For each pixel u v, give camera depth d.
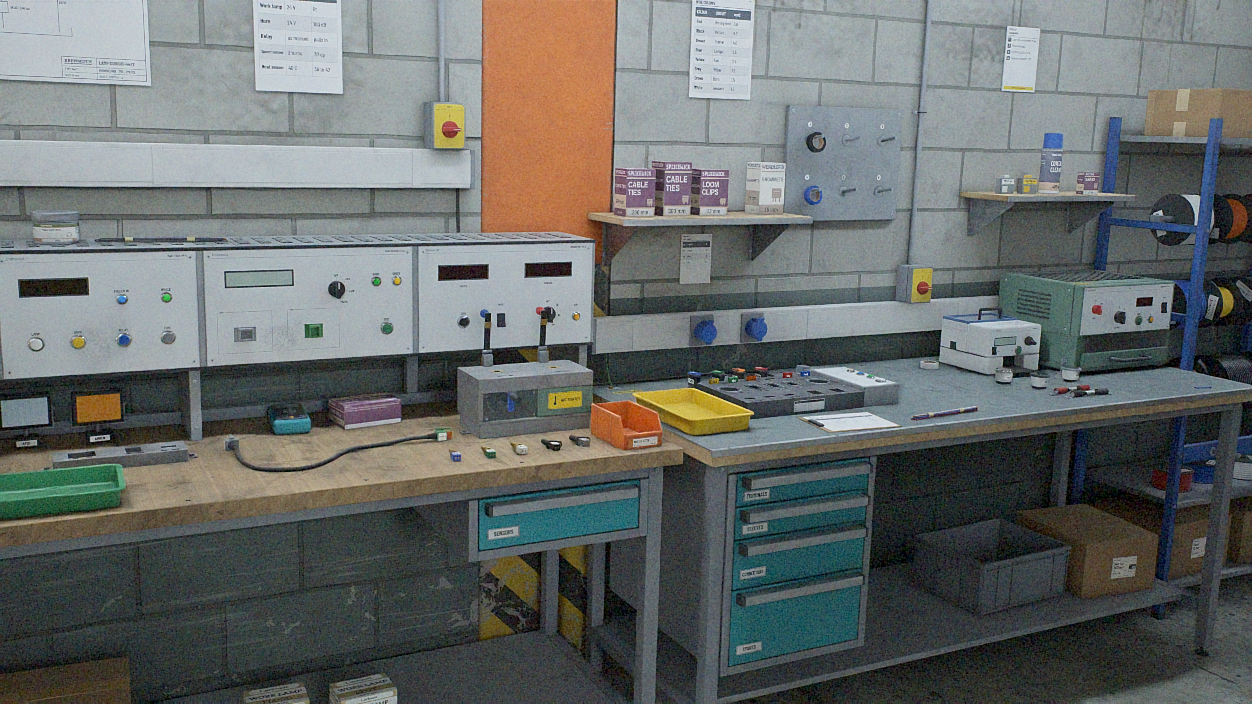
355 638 3.240
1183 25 4.312
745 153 3.546
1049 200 3.852
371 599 3.241
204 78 2.812
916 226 3.902
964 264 4.029
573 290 3.077
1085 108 4.161
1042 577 3.789
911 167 3.848
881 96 3.742
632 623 3.532
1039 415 3.249
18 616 2.833
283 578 3.116
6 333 2.485
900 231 3.874
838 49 3.635
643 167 3.395
